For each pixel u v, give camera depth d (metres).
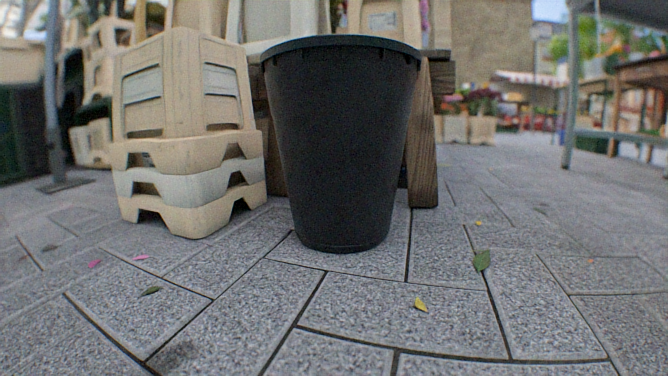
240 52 0.510
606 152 1.762
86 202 0.621
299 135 0.324
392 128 0.329
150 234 0.430
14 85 0.855
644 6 0.597
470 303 0.258
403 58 0.299
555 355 0.169
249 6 0.676
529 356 0.177
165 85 0.378
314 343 0.216
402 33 0.770
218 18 0.743
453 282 0.299
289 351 0.206
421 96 0.501
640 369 0.118
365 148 0.320
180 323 0.228
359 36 0.261
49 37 0.656
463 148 1.851
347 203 0.345
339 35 0.260
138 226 0.465
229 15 0.669
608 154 1.580
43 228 0.415
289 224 0.494
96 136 1.211
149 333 0.206
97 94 1.222
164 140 0.390
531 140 3.231
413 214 0.540
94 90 1.130
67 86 1.477
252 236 0.439
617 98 1.426
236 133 0.497
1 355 0.114
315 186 0.343
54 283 0.246
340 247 0.372
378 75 0.287
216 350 0.201
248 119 0.552
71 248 0.347
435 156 0.525
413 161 0.541
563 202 0.570
